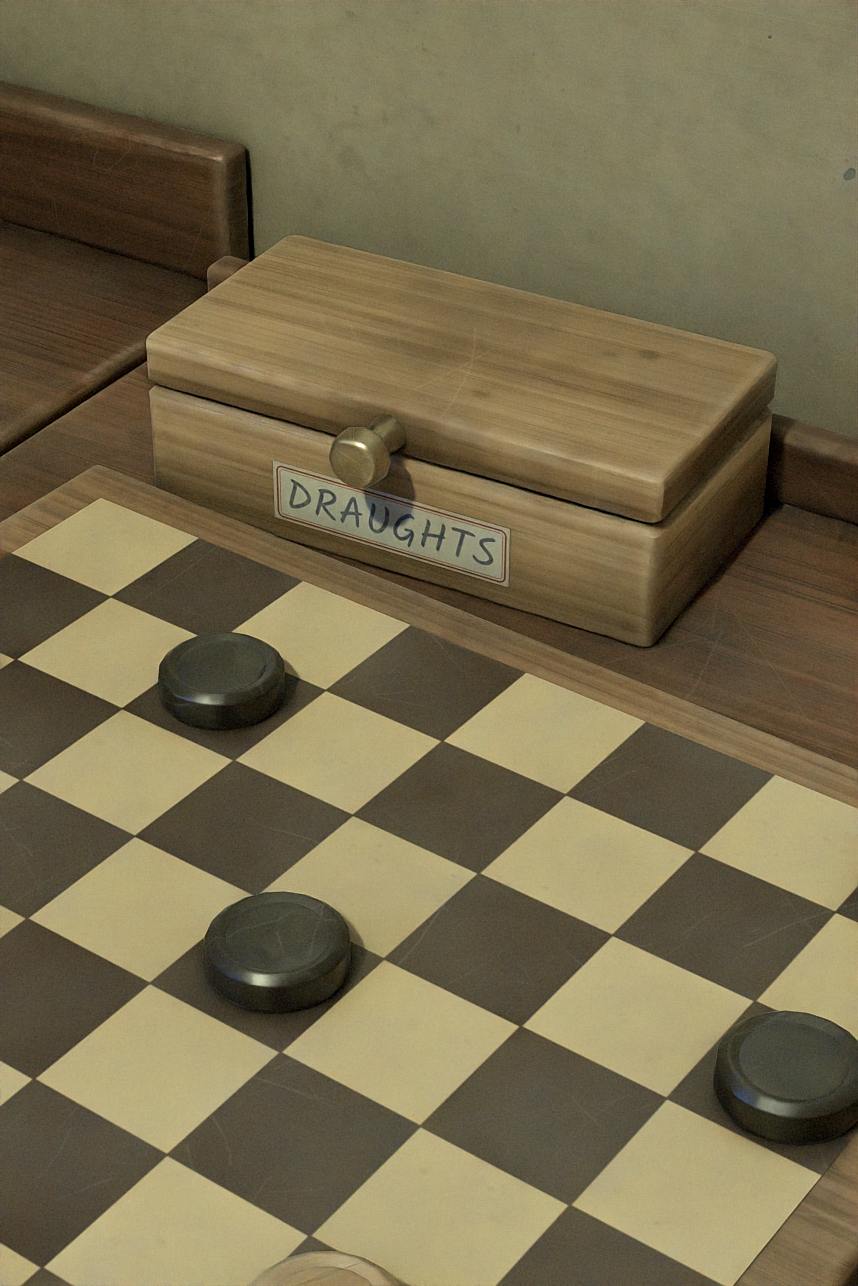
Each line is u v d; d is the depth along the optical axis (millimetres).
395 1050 491
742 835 546
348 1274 432
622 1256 448
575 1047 492
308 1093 481
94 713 582
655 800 556
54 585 627
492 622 640
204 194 779
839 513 678
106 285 796
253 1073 485
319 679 594
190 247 793
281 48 756
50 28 802
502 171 734
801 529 677
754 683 618
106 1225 453
